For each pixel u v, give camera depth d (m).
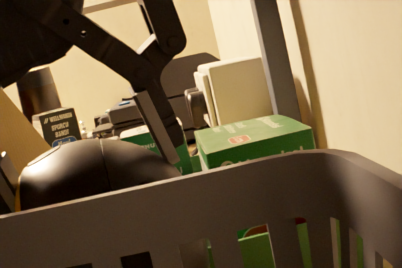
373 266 0.141
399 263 0.121
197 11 1.600
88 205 0.179
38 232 0.179
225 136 0.379
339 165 0.163
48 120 0.729
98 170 0.205
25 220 0.178
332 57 0.550
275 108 0.680
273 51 0.662
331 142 0.629
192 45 1.613
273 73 0.666
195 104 0.775
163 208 0.180
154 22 0.220
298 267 0.183
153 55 0.228
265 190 0.182
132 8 1.585
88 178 0.202
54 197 0.197
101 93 1.614
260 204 0.182
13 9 0.206
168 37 0.222
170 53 0.224
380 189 0.130
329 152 0.170
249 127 0.396
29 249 0.179
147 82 0.225
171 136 0.239
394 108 0.416
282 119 0.398
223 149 0.337
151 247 0.181
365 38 0.443
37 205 0.197
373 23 0.417
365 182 0.141
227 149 0.337
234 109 0.745
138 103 0.228
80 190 0.198
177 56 1.615
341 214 0.166
